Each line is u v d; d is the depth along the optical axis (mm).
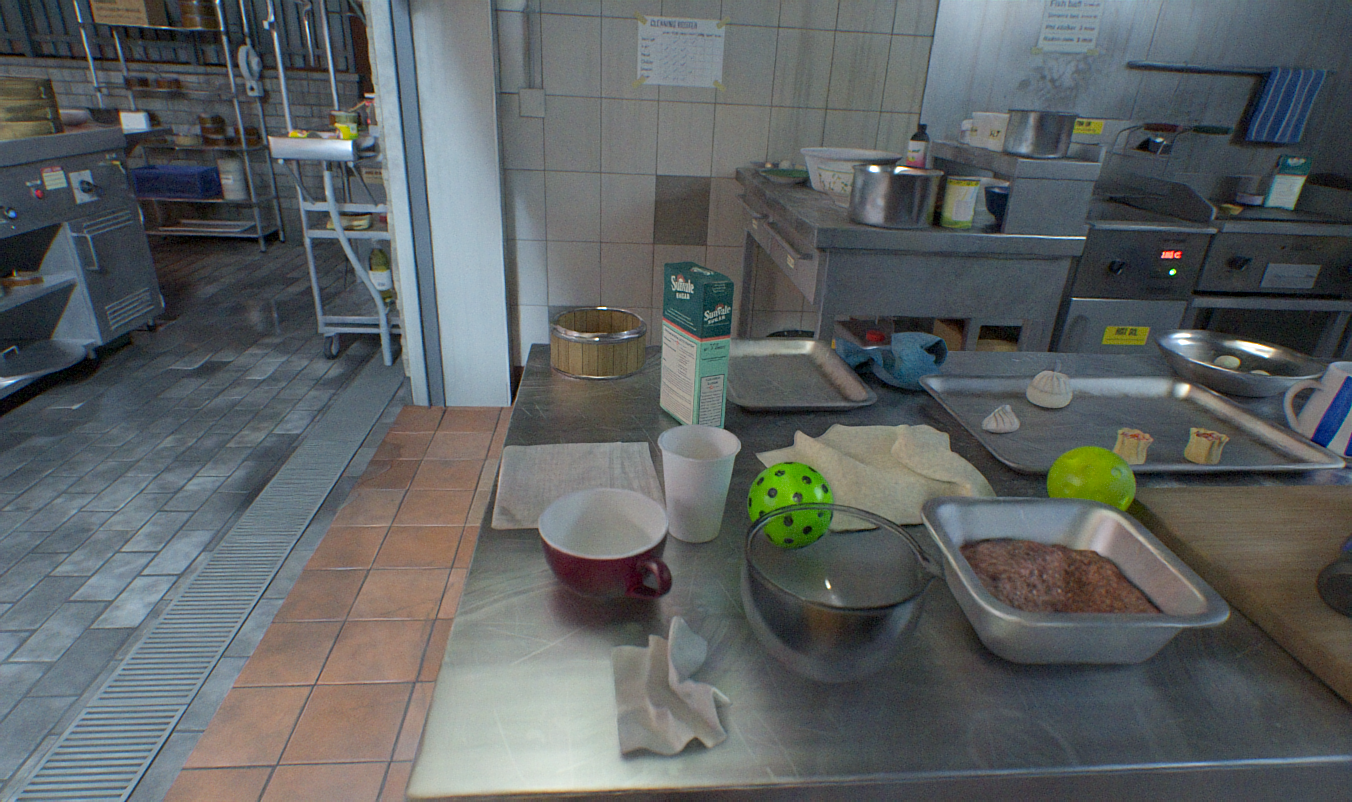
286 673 1629
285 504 2244
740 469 794
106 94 4884
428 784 431
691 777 443
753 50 2658
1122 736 488
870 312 1850
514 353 3052
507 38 2577
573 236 2877
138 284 3329
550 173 2774
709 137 2768
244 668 1637
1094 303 2421
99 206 3083
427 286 2727
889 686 518
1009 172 1742
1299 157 2622
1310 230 2358
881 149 2839
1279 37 2782
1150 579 569
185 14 4462
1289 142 2950
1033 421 946
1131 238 2339
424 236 2652
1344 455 888
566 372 1008
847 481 758
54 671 1605
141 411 2763
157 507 2194
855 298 1832
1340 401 884
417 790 427
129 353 3279
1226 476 835
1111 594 572
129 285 3267
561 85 2653
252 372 3146
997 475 810
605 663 525
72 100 4881
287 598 1853
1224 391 1069
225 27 4878
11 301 2650
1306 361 1090
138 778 1379
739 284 3012
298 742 1467
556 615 568
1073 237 1784
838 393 998
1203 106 2863
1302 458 871
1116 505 689
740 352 1116
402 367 3276
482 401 2936
